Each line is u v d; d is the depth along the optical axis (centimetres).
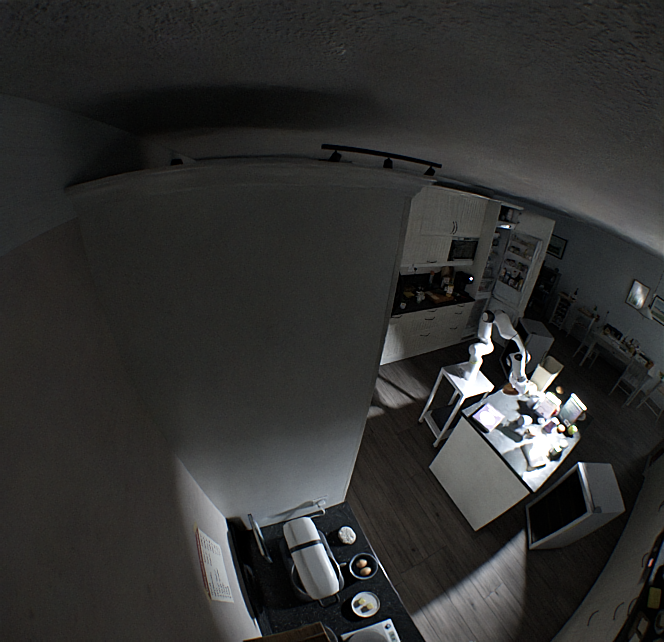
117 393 36.1
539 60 10.4
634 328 325.0
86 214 27.0
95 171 30.3
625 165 21.0
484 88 20.2
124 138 40.5
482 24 9.0
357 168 38.3
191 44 13.6
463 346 417.6
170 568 29.5
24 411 13.3
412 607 119.1
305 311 52.7
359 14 11.2
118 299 36.0
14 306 14.0
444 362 378.9
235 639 33.5
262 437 68.5
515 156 52.9
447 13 9.0
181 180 30.9
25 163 12.7
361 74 23.9
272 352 54.7
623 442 218.6
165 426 53.4
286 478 86.8
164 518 37.6
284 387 61.4
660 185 17.9
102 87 15.9
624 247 323.3
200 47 14.6
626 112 9.6
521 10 5.9
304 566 71.7
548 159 42.2
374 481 220.0
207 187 33.5
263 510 97.3
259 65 21.2
